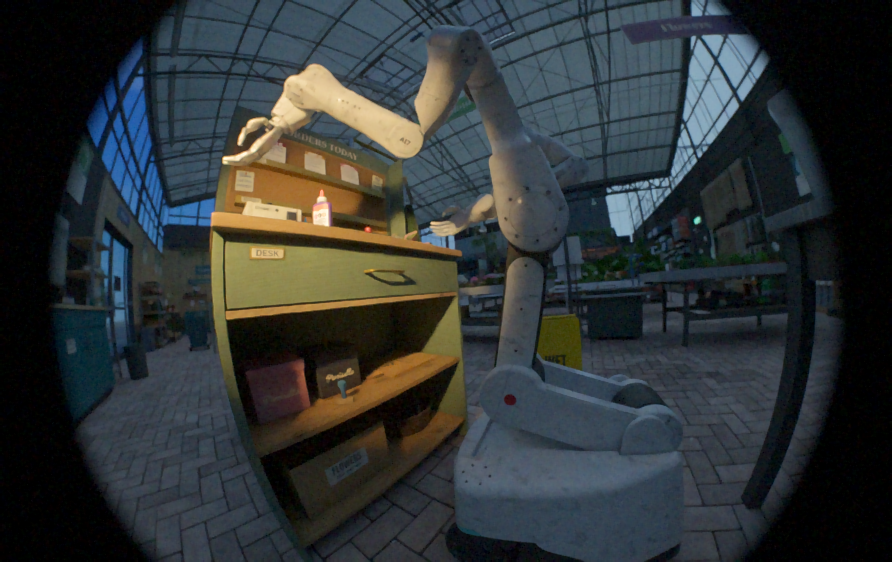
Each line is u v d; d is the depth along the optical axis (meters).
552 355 0.996
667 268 1.673
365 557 0.402
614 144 6.344
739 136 2.033
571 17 2.897
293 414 0.515
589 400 0.412
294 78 0.321
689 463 0.488
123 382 1.108
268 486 0.324
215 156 4.529
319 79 0.351
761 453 0.230
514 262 0.498
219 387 1.550
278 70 3.000
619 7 2.213
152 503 0.279
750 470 0.291
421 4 2.205
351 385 0.719
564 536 0.277
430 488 0.709
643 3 1.853
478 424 0.666
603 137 5.735
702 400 0.800
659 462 0.284
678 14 1.662
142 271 2.862
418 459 0.750
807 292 0.171
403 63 4.369
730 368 0.953
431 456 0.911
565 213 0.414
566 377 0.571
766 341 1.033
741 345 1.188
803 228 0.164
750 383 0.702
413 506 0.619
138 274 2.624
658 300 5.258
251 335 0.660
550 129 6.570
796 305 0.201
